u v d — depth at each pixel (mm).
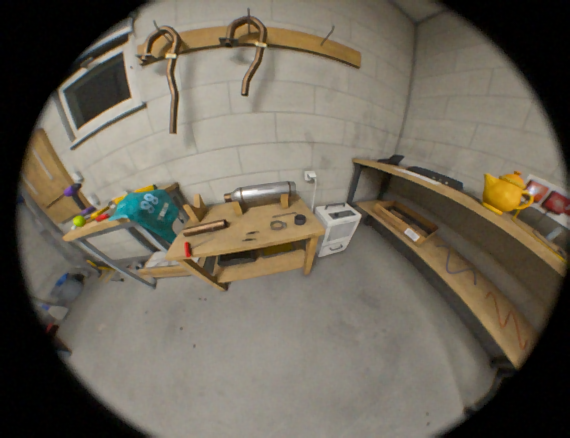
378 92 475
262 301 722
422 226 697
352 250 1107
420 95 405
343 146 737
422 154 630
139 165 399
